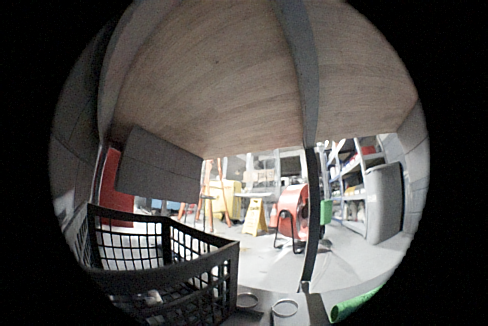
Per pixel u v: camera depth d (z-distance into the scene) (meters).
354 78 0.154
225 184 3.292
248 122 0.427
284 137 0.509
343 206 1.374
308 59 0.130
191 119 0.411
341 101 0.249
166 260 0.293
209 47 0.164
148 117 0.372
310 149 0.464
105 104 0.135
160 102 0.308
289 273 0.511
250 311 0.129
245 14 0.092
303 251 0.830
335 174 2.022
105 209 0.165
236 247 0.207
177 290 0.179
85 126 0.125
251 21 0.107
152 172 0.474
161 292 0.142
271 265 0.673
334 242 0.802
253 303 0.170
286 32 0.105
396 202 0.295
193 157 0.740
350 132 0.382
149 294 0.095
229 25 0.117
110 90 0.121
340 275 0.273
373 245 0.331
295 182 6.559
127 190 0.341
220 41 0.153
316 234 0.337
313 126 0.316
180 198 0.602
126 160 0.356
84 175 0.196
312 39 0.090
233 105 0.346
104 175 0.503
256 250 1.018
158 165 0.510
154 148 0.497
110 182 0.548
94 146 0.288
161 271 0.069
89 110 0.116
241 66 0.215
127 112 0.316
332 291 0.115
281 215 0.985
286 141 0.542
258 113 0.376
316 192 0.398
